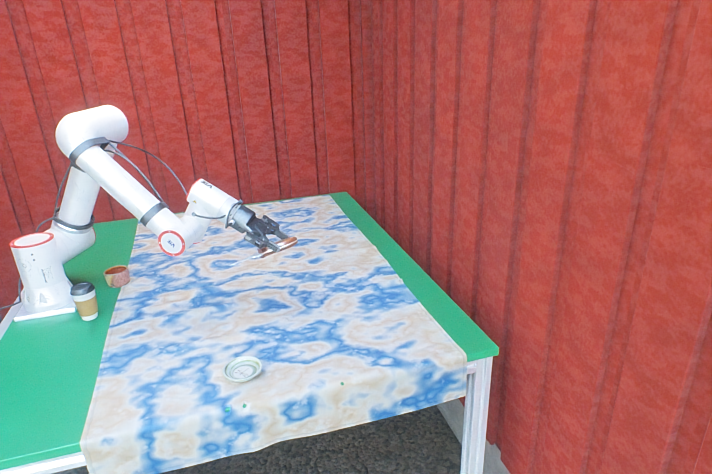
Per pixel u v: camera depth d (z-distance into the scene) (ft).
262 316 4.878
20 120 6.991
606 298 3.592
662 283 3.097
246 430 3.777
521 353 4.821
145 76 7.205
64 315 5.038
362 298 5.129
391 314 4.826
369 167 8.646
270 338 4.526
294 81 7.783
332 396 3.909
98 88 7.102
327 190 8.662
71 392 3.942
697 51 2.668
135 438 3.547
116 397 3.864
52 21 6.668
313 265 5.883
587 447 4.102
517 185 4.535
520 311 4.734
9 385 4.050
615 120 3.283
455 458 6.506
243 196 8.305
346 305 5.012
